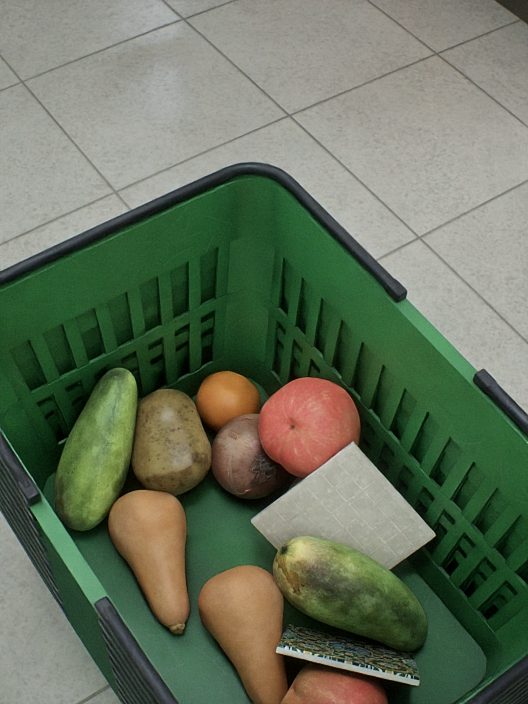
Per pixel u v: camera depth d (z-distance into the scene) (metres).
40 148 1.477
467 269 1.358
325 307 0.856
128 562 0.844
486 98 1.580
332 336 0.858
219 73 1.593
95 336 0.866
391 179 1.458
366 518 0.829
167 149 1.482
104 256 0.809
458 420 0.755
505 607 0.790
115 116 1.524
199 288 0.899
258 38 1.653
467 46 1.663
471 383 0.728
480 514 0.780
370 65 1.619
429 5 1.732
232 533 0.898
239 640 0.791
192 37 1.650
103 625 0.624
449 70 1.620
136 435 0.896
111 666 0.713
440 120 1.542
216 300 0.922
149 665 0.585
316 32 1.669
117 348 0.883
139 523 0.829
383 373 0.820
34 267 0.774
